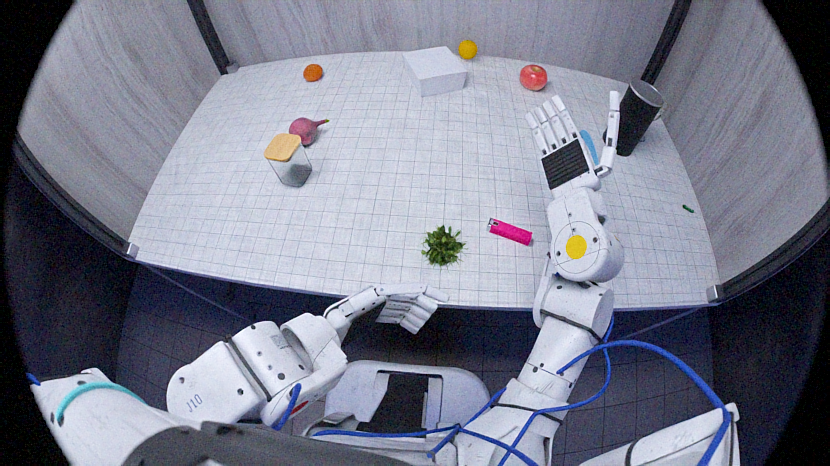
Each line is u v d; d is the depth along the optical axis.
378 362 0.914
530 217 0.633
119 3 0.351
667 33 0.622
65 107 0.316
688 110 0.650
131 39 0.471
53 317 0.695
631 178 0.682
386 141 0.737
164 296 1.381
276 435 0.127
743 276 0.425
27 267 0.520
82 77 0.342
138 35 0.492
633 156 0.717
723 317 1.099
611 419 1.071
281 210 0.656
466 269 0.586
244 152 0.747
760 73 0.301
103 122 0.474
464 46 0.848
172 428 0.083
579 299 0.354
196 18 0.705
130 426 0.072
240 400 0.229
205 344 1.270
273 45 0.902
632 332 0.878
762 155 0.369
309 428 0.339
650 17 0.620
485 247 0.605
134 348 1.224
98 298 1.092
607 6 0.647
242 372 0.248
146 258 0.608
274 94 0.860
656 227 0.615
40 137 0.250
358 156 0.718
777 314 0.667
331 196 0.668
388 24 0.842
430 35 0.872
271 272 0.590
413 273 0.585
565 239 0.366
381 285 0.350
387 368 0.897
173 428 0.084
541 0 0.696
